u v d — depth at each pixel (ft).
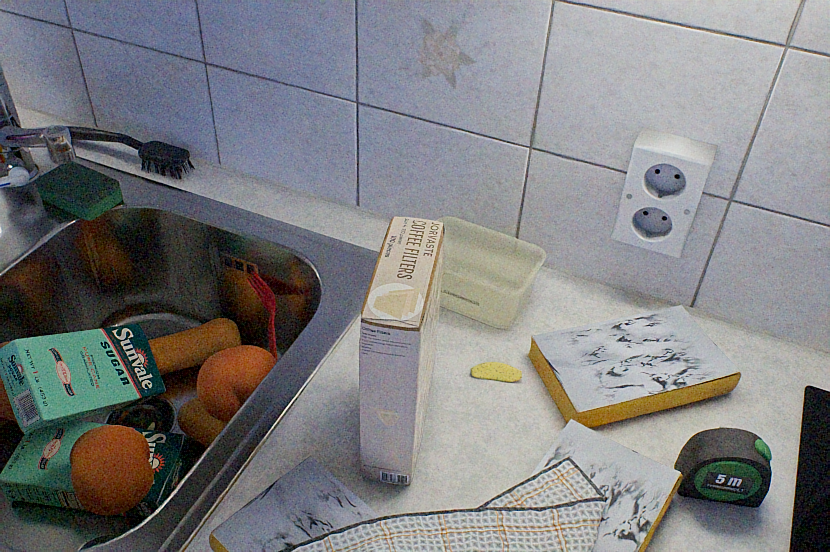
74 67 3.423
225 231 3.090
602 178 2.665
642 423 2.440
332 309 2.759
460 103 2.720
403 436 2.079
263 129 3.177
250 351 2.766
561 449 2.239
